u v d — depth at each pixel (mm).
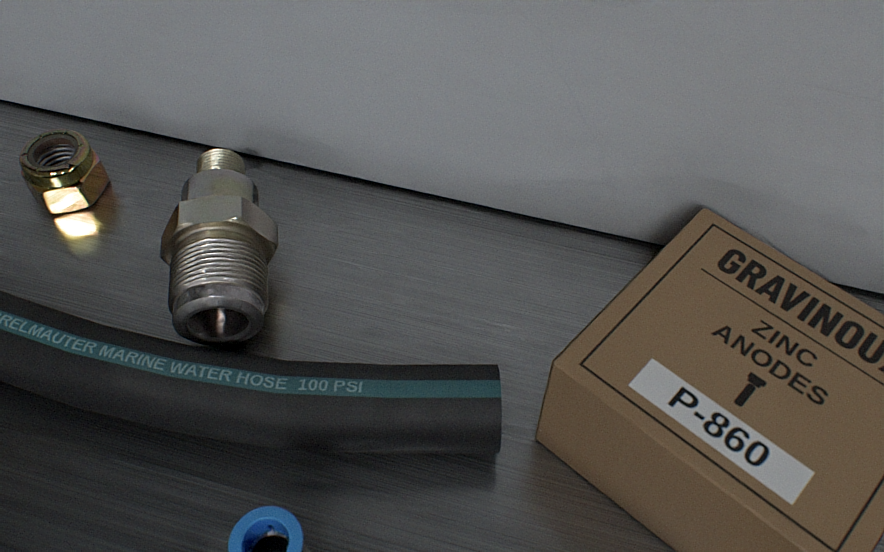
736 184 295
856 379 239
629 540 262
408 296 316
